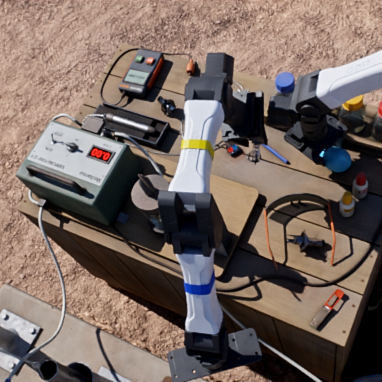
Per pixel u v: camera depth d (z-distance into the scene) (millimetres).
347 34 2291
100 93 1617
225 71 1077
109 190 1316
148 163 1453
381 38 2247
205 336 1087
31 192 1456
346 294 1213
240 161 1421
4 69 2605
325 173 1357
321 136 1237
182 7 2556
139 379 1368
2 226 2201
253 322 1378
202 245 955
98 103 1606
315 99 1082
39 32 2673
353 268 1230
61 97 2451
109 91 1619
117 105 1589
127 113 1540
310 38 2321
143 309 1923
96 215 1339
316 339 1221
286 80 1322
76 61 2535
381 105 1238
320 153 1259
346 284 1223
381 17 2296
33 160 1366
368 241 1258
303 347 1368
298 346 1386
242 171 1407
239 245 1316
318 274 1246
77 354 1429
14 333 1475
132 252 1364
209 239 943
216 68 1062
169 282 1422
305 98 1092
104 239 1397
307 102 1096
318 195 1334
